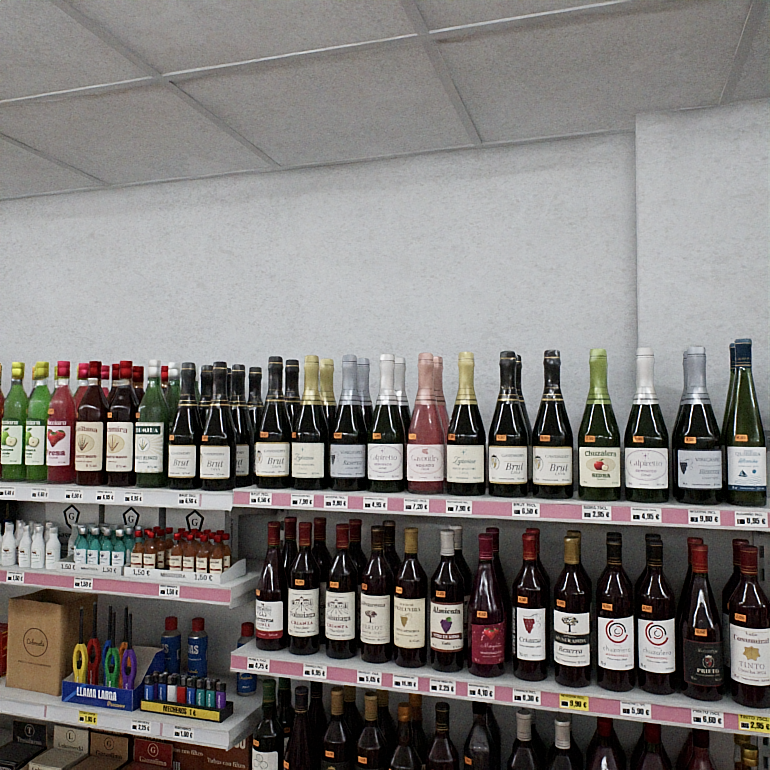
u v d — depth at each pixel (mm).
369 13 1325
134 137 1918
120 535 1821
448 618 1550
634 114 1757
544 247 1900
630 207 1840
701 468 1413
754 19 1331
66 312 2358
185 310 2222
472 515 1517
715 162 1691
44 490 1860
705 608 1412
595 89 1627
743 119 1677
